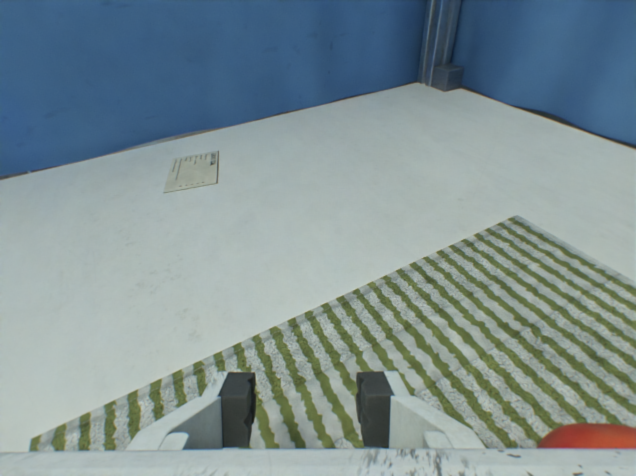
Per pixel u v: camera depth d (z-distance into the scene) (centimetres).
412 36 59.5
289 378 21.0
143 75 48.7
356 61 58.5
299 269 28.9
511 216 31.5
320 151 45.8
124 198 41.1
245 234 33.3
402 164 41.0
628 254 26.7
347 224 33.0
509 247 27.9
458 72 57.2
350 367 21.2
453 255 27.8
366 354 21.8
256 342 23.3
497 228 29.8
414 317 23.6
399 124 50.2
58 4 40.7
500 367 20.3
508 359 20.6
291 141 49.3
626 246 27.3
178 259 31.4
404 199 35.3
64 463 6.6
